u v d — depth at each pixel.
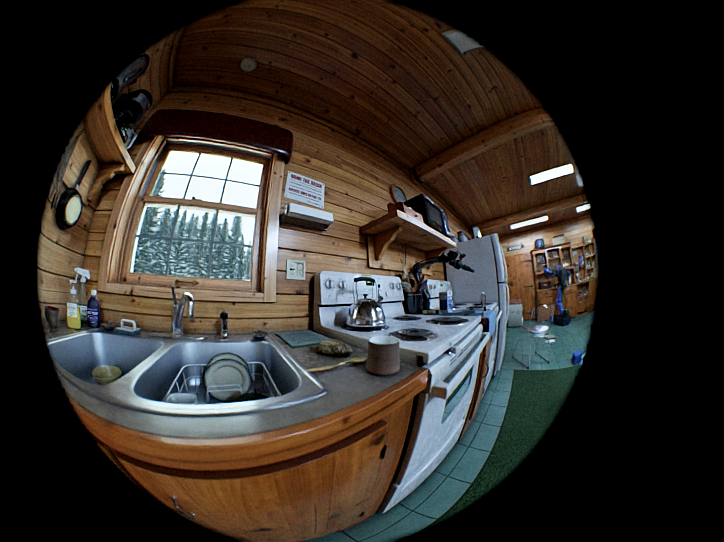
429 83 0.688
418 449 0.303
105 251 0.442
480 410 0.749
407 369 0.349
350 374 0.357
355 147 1.415
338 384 0.312
